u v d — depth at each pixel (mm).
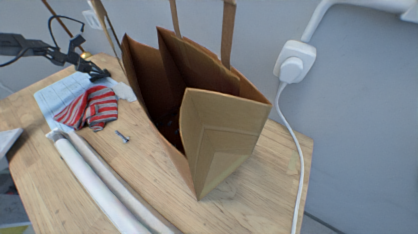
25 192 259
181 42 196
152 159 319
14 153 318
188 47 190
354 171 357
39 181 275
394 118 212
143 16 366
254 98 118
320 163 420
